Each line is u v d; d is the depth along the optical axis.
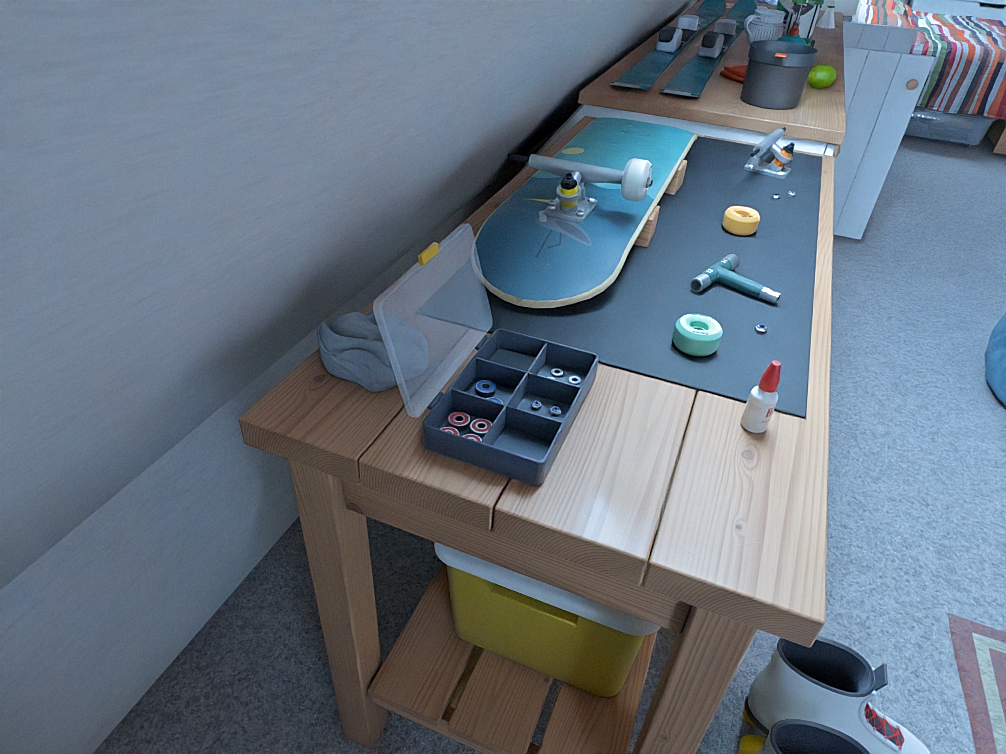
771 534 0.568
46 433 0.481
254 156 0.382
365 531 0.826
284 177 0.453
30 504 0.609
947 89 3.681
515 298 0.820
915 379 2.011
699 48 1.867
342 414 0.665
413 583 1.352
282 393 0.686
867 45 2.830
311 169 0.487
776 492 0.608
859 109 2.436
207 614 1.257
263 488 1.318
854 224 2.659
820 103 1.578
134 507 1.009
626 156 1.126
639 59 1.872
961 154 3.820
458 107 0.733
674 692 0.678
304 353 1.324
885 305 2.366
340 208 0.663
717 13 2.573
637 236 0.907
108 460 0.732
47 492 0.625
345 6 0.325
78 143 0.242
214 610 1.275
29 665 0.907
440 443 0.614
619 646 0.876
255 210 0.459
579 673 0.959
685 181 1.222
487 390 0.690
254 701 1.148
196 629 1.238
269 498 1.348
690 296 0.881
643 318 0.831
